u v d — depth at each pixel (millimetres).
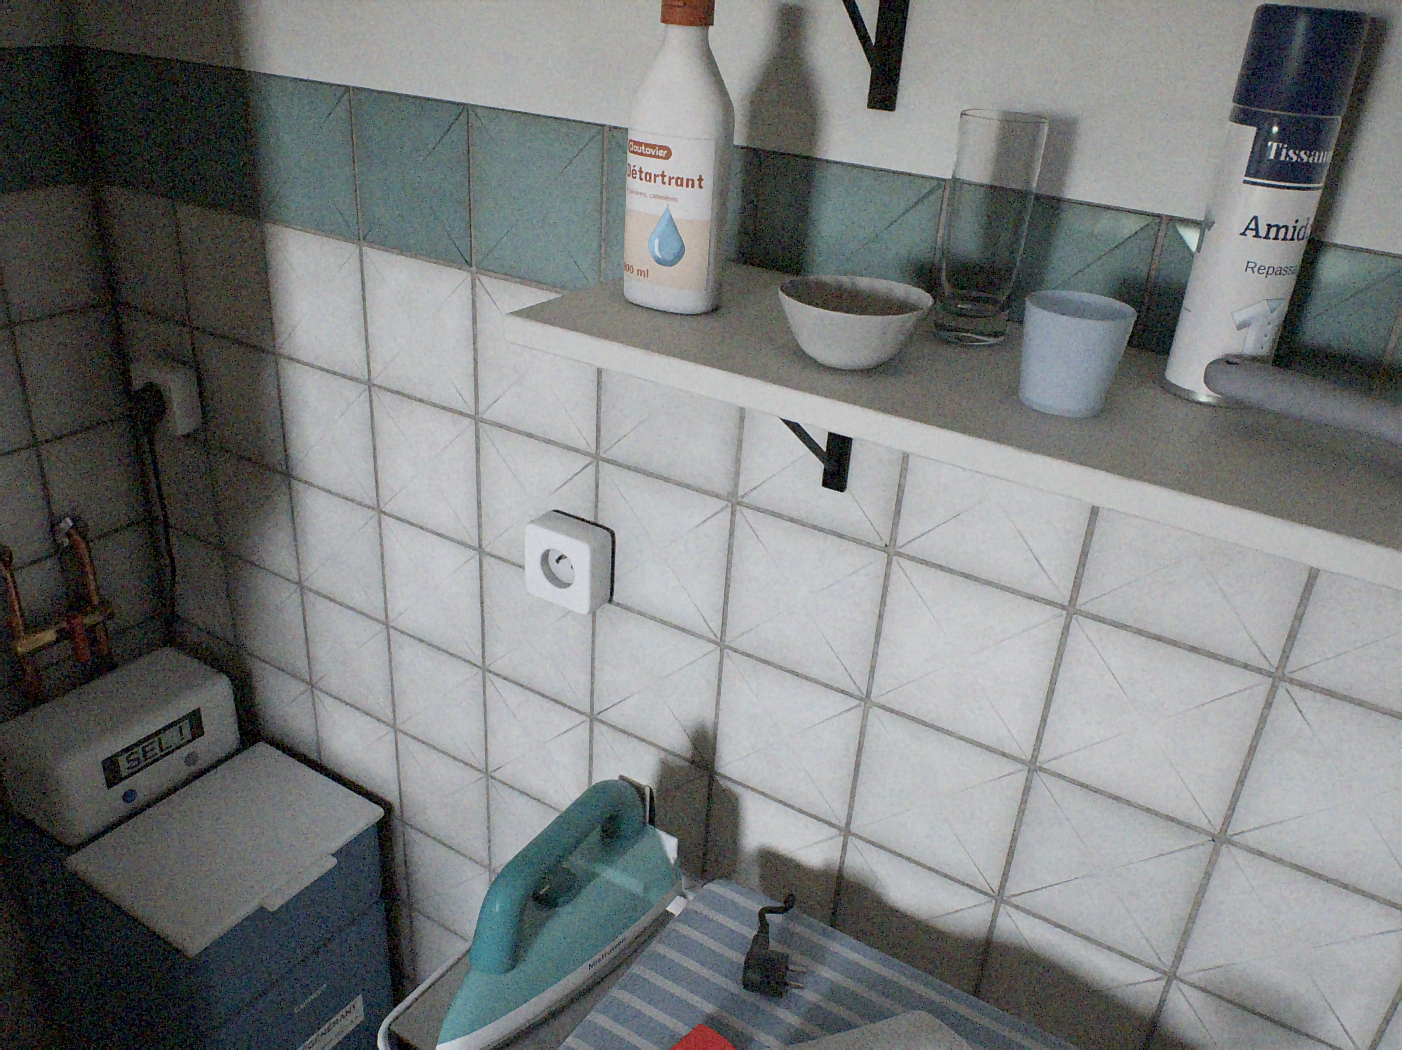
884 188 840
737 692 1096
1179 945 936
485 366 1120
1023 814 973
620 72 922
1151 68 717
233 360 1333
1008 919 1019
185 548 1540
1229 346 666
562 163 985
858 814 1070
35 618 1457
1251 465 602
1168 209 741
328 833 1420
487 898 892
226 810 1444
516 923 891
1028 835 976
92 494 1476
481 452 1166
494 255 1063
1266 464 605
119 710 1428
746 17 848
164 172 1279
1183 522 568
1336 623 778
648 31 895
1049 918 996
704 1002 943
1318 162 619
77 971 1455
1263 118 615
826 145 851
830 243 878
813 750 1071
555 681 1231
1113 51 725
